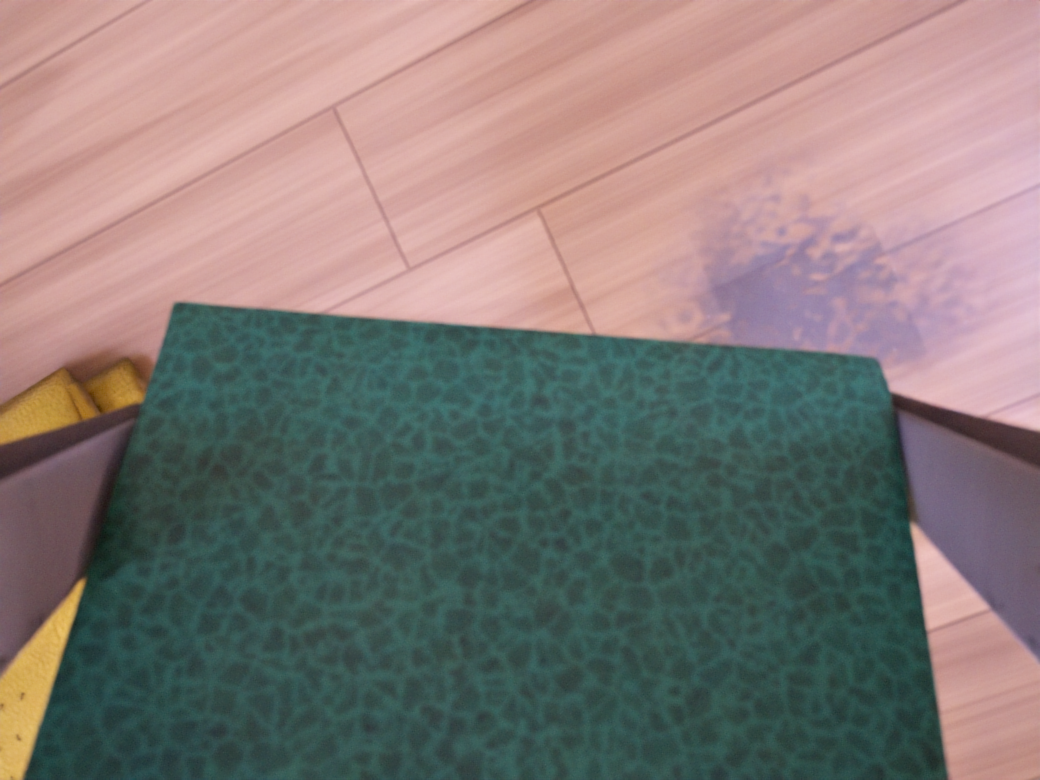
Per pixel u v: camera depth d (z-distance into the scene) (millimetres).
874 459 89
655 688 77
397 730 75
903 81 176
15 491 71
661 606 81
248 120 196
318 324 95
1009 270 178
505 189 190
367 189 194
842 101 178
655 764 74
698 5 179
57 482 78
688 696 77
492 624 79
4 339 211
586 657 78
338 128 193
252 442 87
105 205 203
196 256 202
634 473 87
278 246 199
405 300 196
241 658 77
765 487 87
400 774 73
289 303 200
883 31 175
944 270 179
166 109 198
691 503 86
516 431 89
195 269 202
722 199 184
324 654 78
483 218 191
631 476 87
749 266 184
